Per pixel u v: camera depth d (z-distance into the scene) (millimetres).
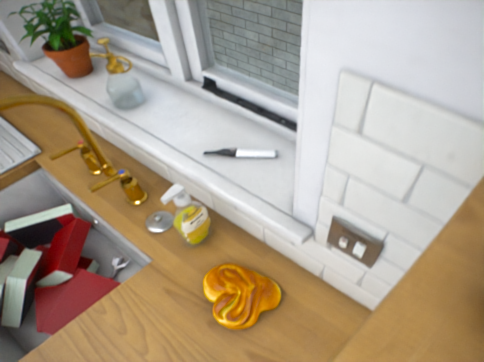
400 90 316
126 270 1060
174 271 780
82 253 1097
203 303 733
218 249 815
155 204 897
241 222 818
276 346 676
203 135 781
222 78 802
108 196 915
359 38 302
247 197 670
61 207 1055
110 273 1054
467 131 296
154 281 764
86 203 901
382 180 415
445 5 238
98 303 731
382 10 269
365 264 568
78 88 914
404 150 359
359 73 330
